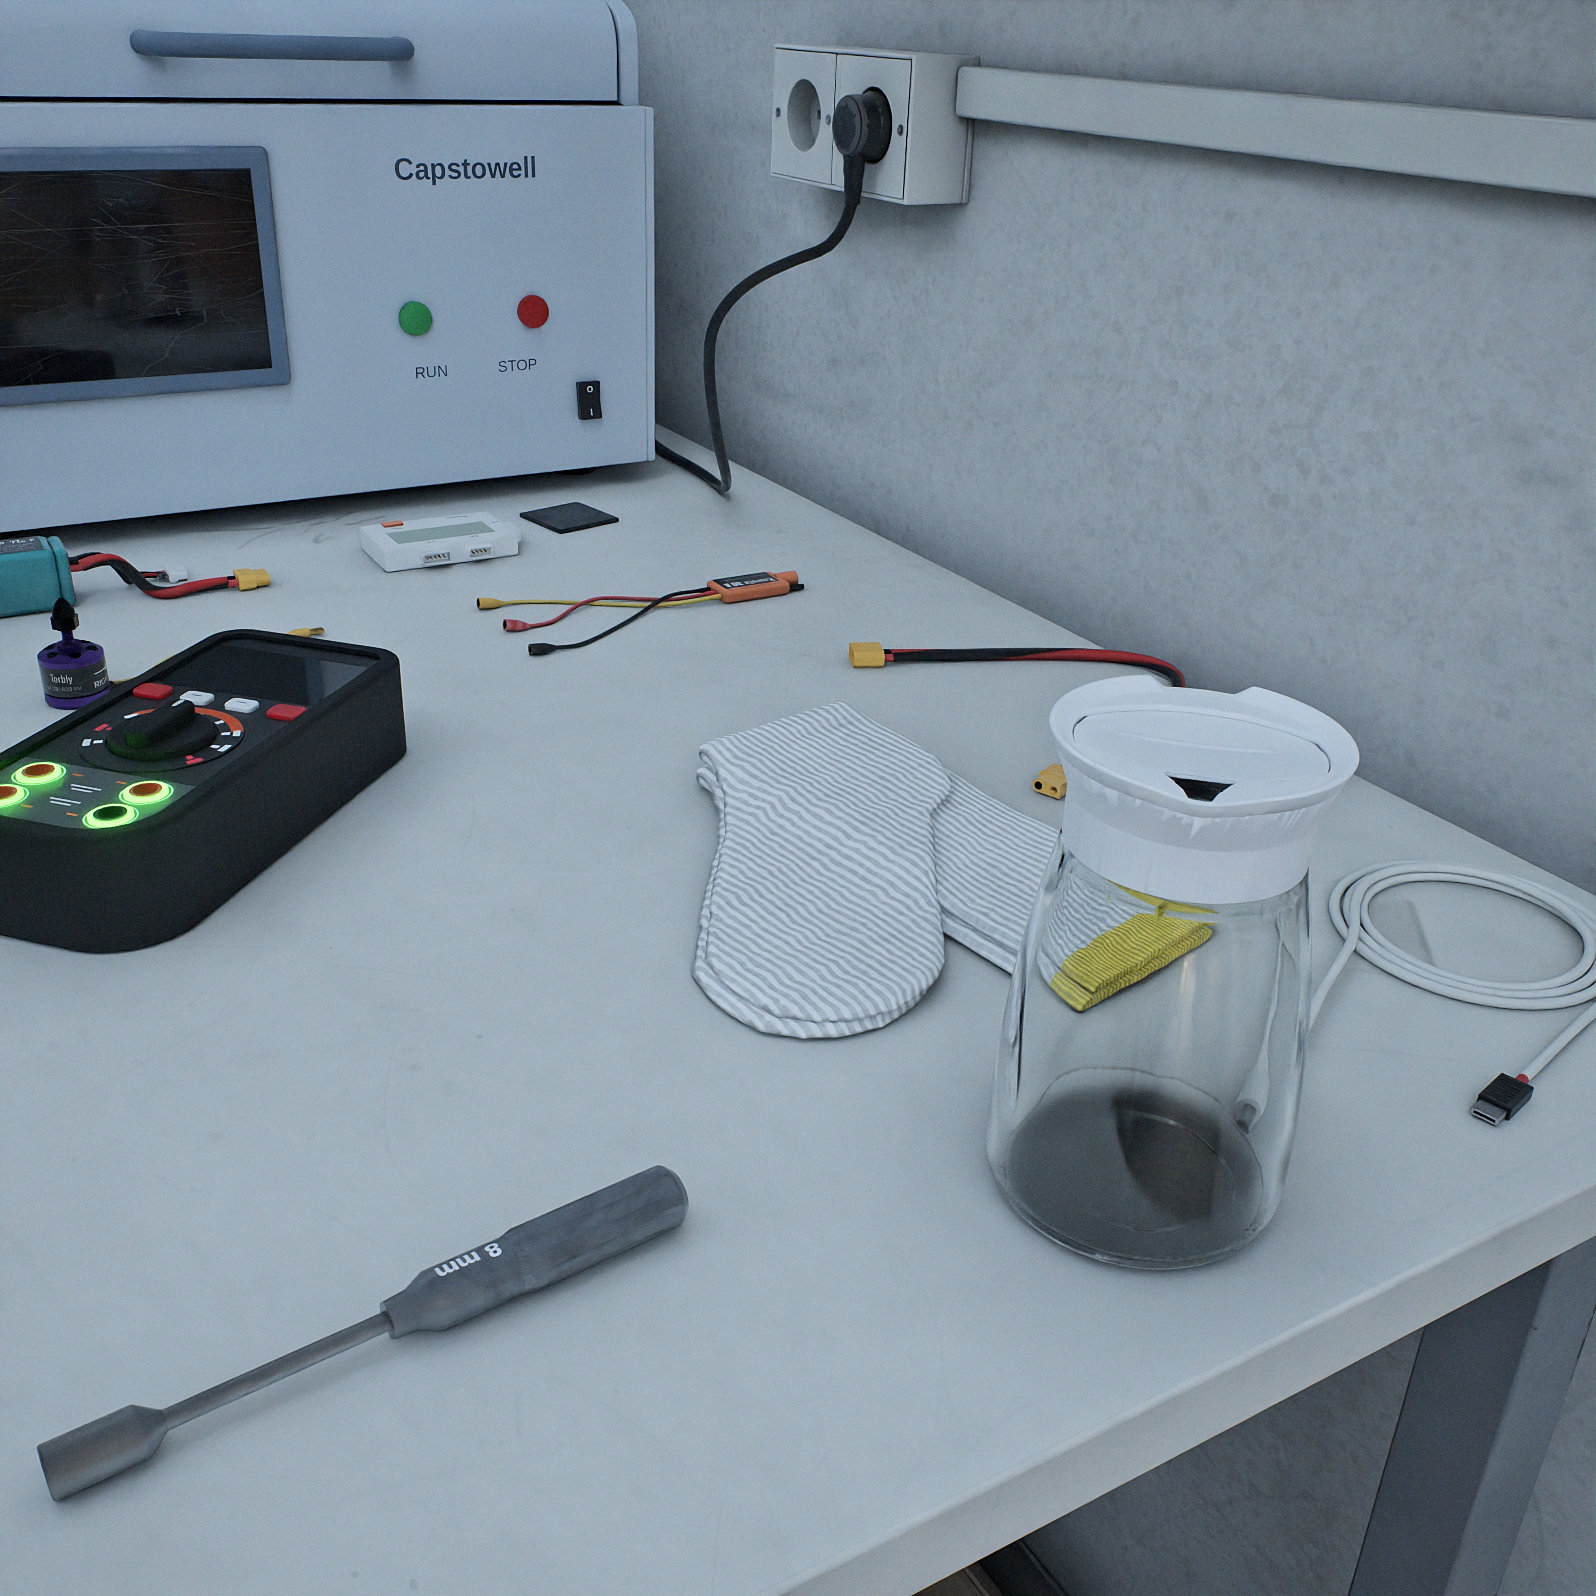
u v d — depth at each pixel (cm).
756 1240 42.6
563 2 96.4
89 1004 51.2
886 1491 35.5
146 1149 45.0
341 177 91.0
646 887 59.2
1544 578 62.9
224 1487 35.0
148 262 86.9
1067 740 38.6
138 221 85.8
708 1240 42.5
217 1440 36.1
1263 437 73.9
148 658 77.4
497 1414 37.1
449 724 71.7
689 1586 33.2
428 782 66.4
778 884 57.9
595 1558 33.7
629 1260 41.7
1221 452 76.4
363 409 97.0
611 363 104.0
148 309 87.8
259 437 94.5
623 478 109.4
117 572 85.2
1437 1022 53.1
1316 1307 41.1
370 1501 34.8
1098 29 77.8
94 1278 40.4
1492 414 63.4
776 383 111.2
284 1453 35.8
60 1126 45.7
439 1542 33.9
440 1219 42.9
